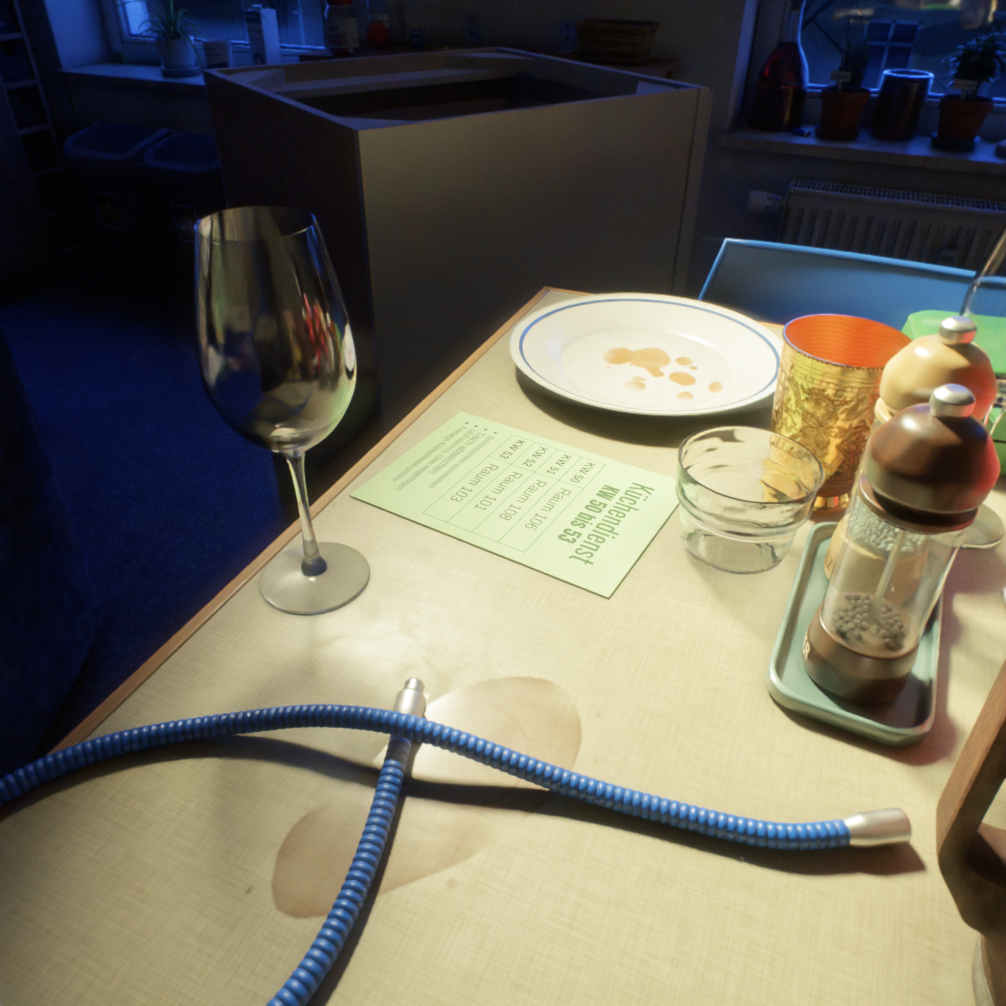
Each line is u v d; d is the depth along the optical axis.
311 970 0.318
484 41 2.253
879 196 1.998
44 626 1.268
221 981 0.326
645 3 2.051
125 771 0.405
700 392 0.728
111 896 0.354
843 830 0.369
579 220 1.254
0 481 1.153
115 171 2.591
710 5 1.998
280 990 0.314
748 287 0.916
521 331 0.786
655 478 0.621
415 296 1.146
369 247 1.068
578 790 0.387
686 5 2.018
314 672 0.460
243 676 0.457
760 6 2.148
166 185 2.556
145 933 0.341
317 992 0.323
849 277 0.883
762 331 0.792
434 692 0.449
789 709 0.439
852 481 0.577
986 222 1.903
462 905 0.352
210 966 0.331
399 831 0.380
